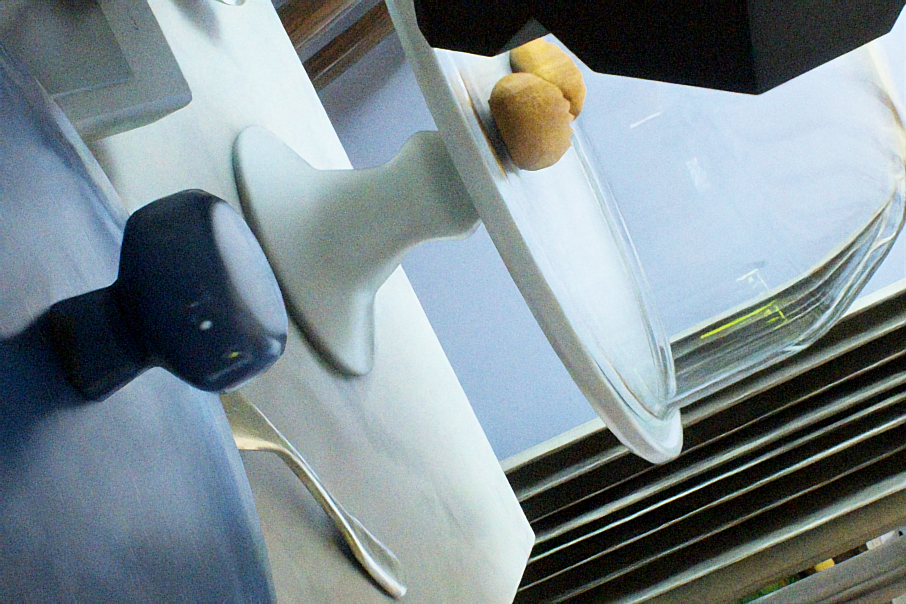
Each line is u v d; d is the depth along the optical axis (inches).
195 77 32.17
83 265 10.14
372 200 32.44
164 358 9.07
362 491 30.83
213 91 32.79
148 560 9.35
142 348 9.23
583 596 80.56
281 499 27.21
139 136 28.29
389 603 29.61
